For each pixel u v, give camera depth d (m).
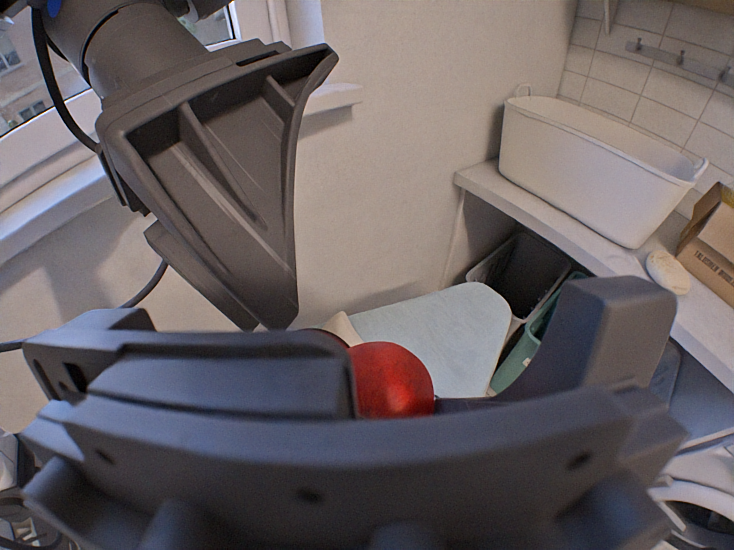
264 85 0.088
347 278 0.740
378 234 0.703
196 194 0.077
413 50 0.417
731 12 0.221
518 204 0.610
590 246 0.503
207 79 0.065
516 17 0.468
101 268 0.333
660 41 0.407
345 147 0.486
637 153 0.544
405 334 0.428
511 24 0.477
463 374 0.376
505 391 0.061
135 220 0.334
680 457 0.406
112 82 0.075
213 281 0.129
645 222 0.421
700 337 0.323
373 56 0.390
